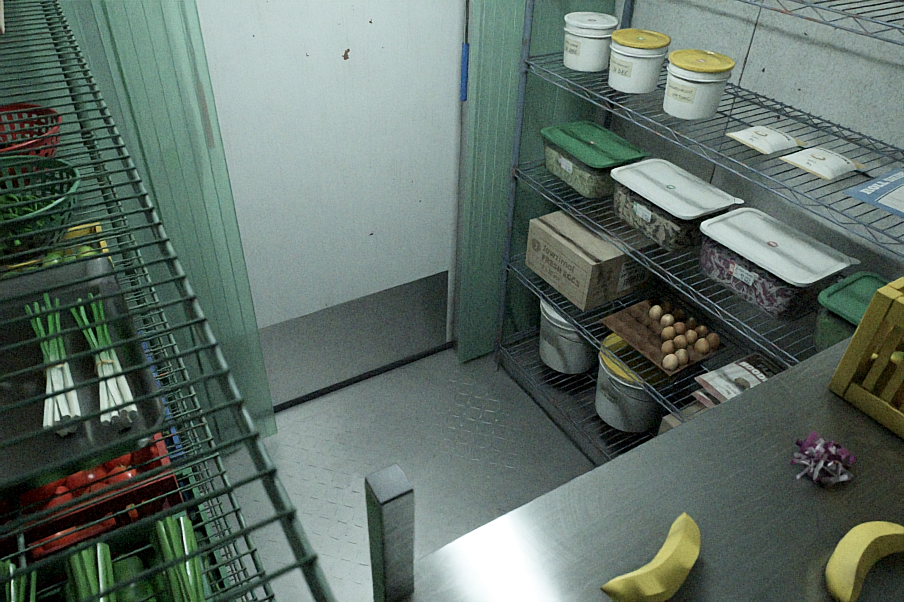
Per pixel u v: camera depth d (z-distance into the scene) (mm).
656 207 1848
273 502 354
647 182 1879
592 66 1911
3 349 404
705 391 1877
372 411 2584
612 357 2251
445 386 2706
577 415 2381
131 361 882
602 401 2325
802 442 716
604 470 691
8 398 828
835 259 1580
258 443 355
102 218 531
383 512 489
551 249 2266
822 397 788
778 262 1562
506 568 599
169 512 315
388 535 509
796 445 727
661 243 1839
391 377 2740
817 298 1608
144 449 1115
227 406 372
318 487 2291
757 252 1595
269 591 641
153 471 334
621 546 621
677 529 610
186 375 877
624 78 1770
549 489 2312
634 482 680
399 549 528
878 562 615
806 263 1562
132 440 351
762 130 1507
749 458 710
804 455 705
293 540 335
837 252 1595
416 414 2578
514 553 611
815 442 716
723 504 662
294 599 1968
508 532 629
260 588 1993
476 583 587
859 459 713
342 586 2005
